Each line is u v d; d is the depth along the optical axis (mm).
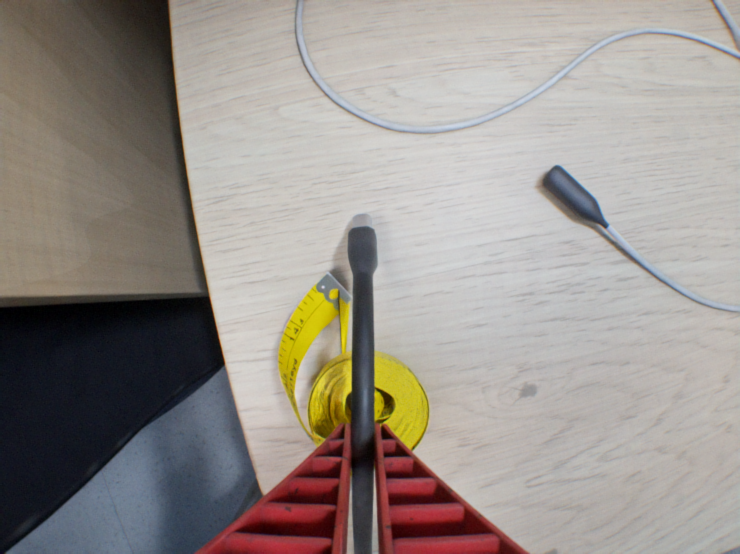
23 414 179
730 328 208
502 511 205
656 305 207
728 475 208
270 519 95
